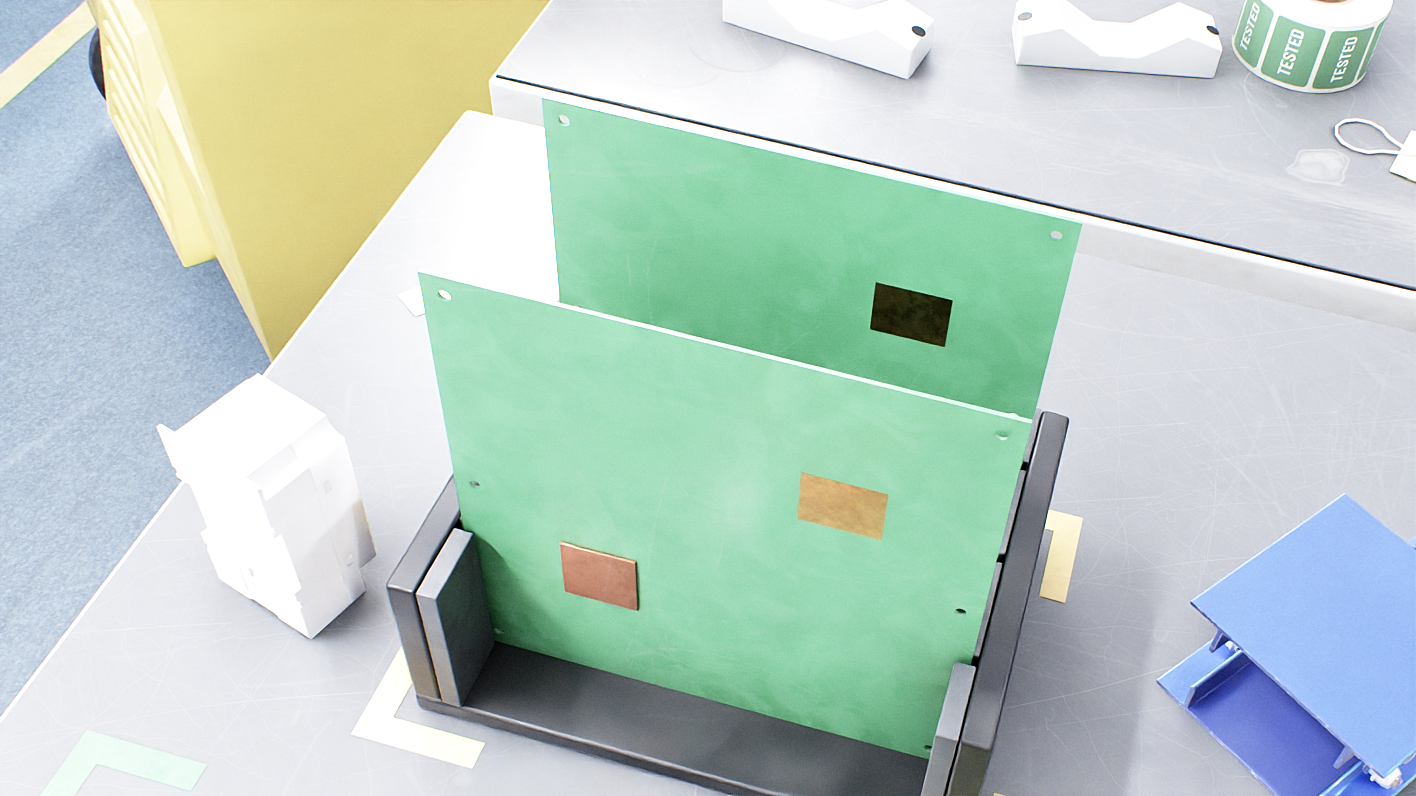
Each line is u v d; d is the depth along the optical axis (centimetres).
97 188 205.1
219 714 59.2
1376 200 88.2
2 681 154.1
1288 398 76.5
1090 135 90.0
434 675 57.9
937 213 52.3
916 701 56.8
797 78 91.2
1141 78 94.5
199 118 134.2
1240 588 60.2
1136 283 81.4
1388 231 86.4
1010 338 55.7
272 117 138.1
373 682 60.8
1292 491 72.2
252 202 143.2
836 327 57.5
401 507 66.8
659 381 47.4
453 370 49.6
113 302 191.1
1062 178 86.9
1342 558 61.7
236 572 61.6
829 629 54.9
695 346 45.9
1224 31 99.0
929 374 58.1
